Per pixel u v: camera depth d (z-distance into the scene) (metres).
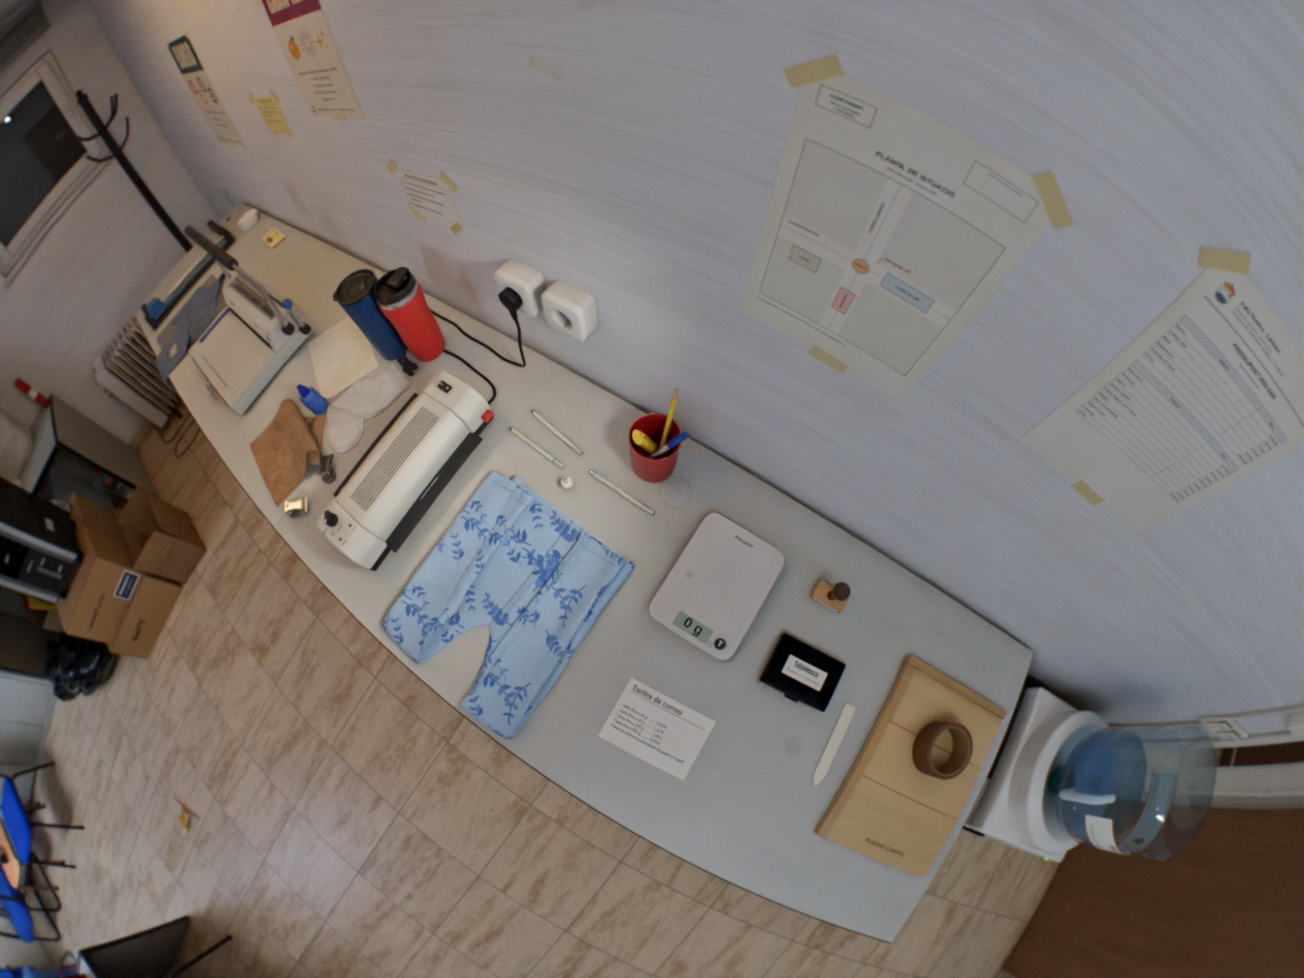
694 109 0.336
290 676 1.459
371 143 0.598
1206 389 0.207
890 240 0.340
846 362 0.492
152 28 0.441
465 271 0.815
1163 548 0.341
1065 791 0.487
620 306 0.653
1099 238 0.212
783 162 0.338
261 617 1.538
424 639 0.690
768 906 1.199
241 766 1.290
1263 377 0.153
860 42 0.216
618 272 0.591
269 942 0.970
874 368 0.473
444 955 1.081
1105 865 0.887
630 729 0.664
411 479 0.733
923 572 0.750
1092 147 0.169
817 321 0.470
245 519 1.693
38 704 1.044
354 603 0.724
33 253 0.767
